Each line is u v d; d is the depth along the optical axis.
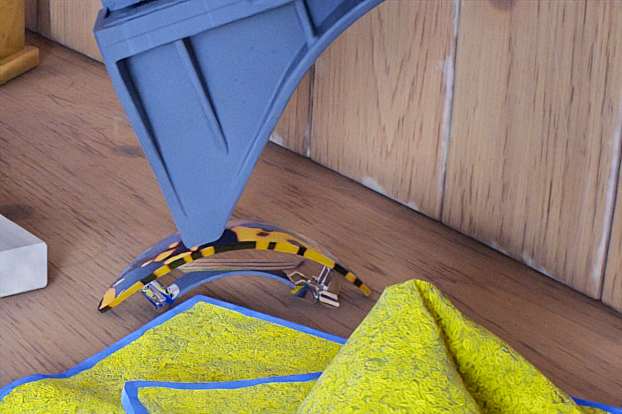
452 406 0.359
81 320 0.518
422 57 0.593
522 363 0.403
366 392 0.365
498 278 0.551
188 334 0.496
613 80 0.498
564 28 0.515
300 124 0.682
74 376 0.467
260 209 0.621
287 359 0.478
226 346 0.487
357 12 0.421
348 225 0.604
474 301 0.531
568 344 0.496
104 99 0.779
